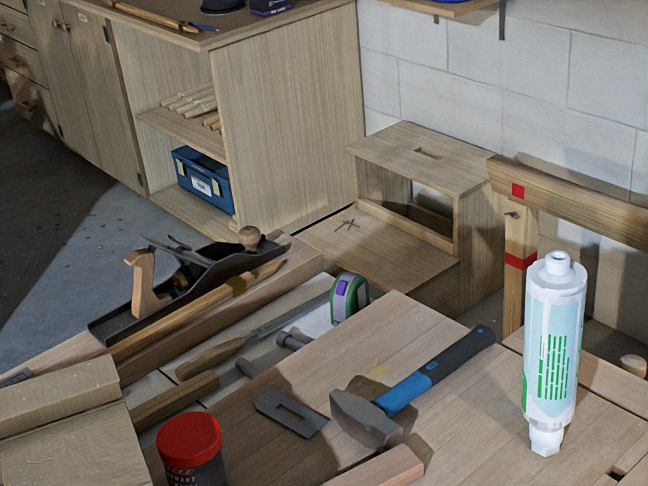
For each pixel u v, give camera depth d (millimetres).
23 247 3329
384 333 1263
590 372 1151
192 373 1256
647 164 2253
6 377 1254
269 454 1077
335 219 2840
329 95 2955
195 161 3291
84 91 3450
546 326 911
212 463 978
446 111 2765
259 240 1444
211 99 3165
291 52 2776
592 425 1069
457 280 2625
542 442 1017
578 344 933
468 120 2703
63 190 3719
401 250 2642
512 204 2189
